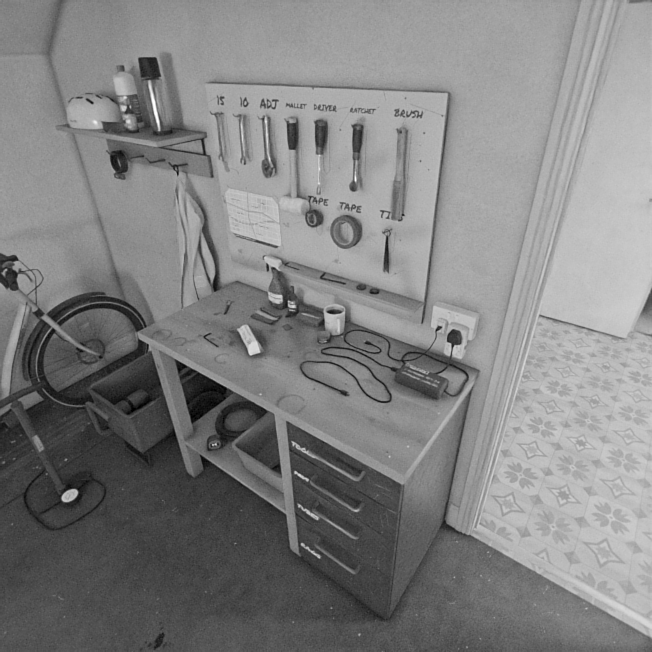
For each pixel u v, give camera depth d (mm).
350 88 1331
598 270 3046
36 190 2354
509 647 1573
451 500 1907
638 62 2447
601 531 1935
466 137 1195
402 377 1430
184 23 1599
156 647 1594
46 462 2017
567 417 2519
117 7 1767
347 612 1680
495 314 1382
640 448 2320
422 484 1389
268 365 1552
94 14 1868
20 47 2075
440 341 1557
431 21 1119
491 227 1265
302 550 1778
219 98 1619
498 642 1587
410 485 1266
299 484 1536
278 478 1747
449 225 1339
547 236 1177
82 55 2045
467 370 1507
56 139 2355
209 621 1663
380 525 1342
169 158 1974
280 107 1476
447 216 1330
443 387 1382
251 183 1719
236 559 1861
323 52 1330
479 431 1616
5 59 2079
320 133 1376
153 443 2152
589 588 1733
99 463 2306
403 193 1348
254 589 1758
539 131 1086
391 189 1366
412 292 1495
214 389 2389
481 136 1171
